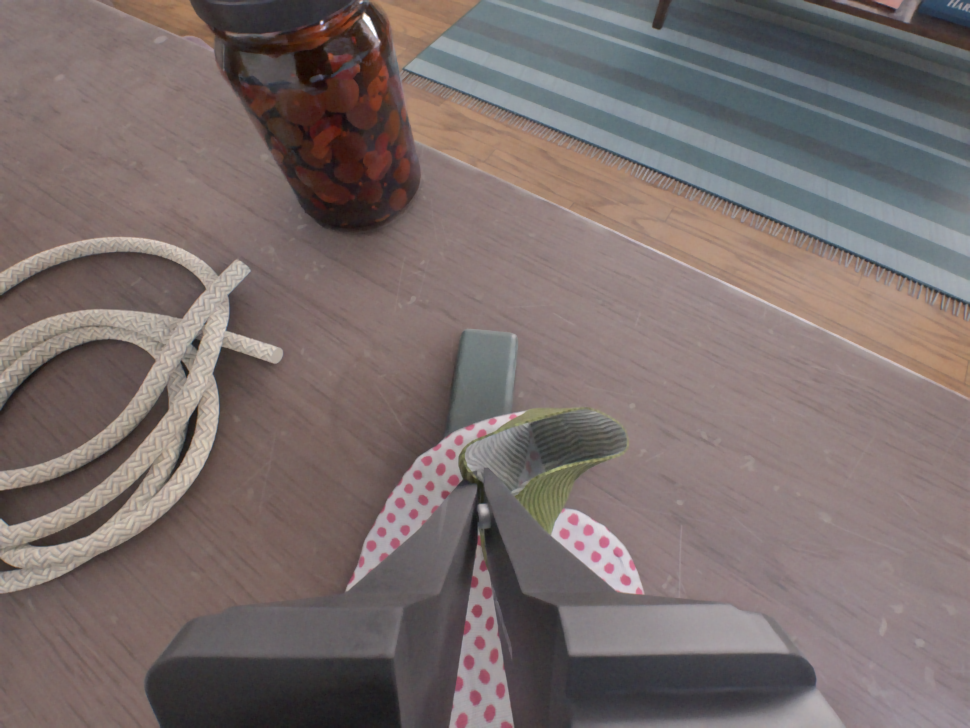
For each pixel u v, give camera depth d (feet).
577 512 0.525
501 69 3.573
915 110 3.218
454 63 3.630
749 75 3.443
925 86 3.334
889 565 0.492
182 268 0.710
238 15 0.409
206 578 0.512
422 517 0.503
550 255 0.694
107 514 0.547
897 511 0.516
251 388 0.615
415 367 0.620
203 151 0.830
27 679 0.473
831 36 3.640
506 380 0.561
